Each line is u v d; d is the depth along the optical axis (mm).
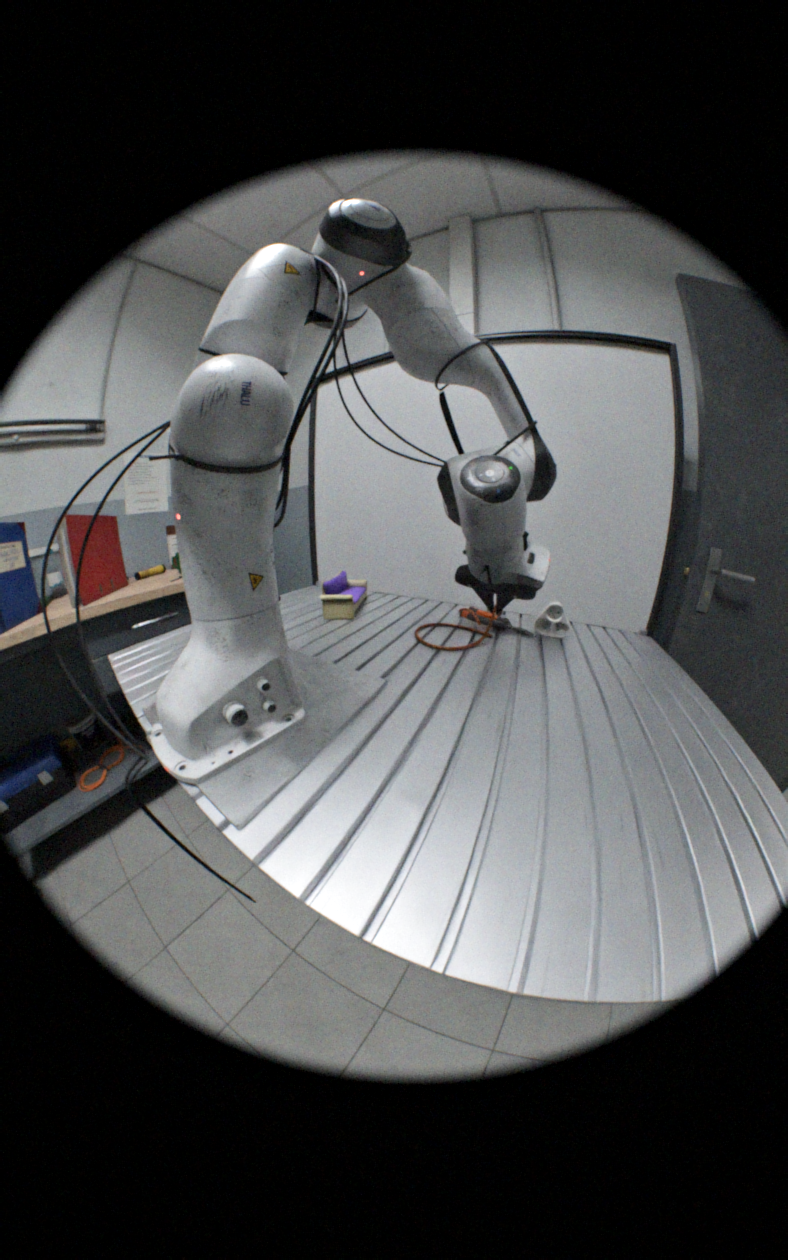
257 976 249
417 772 239
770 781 123
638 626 605
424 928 103
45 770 313
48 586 504
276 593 284
